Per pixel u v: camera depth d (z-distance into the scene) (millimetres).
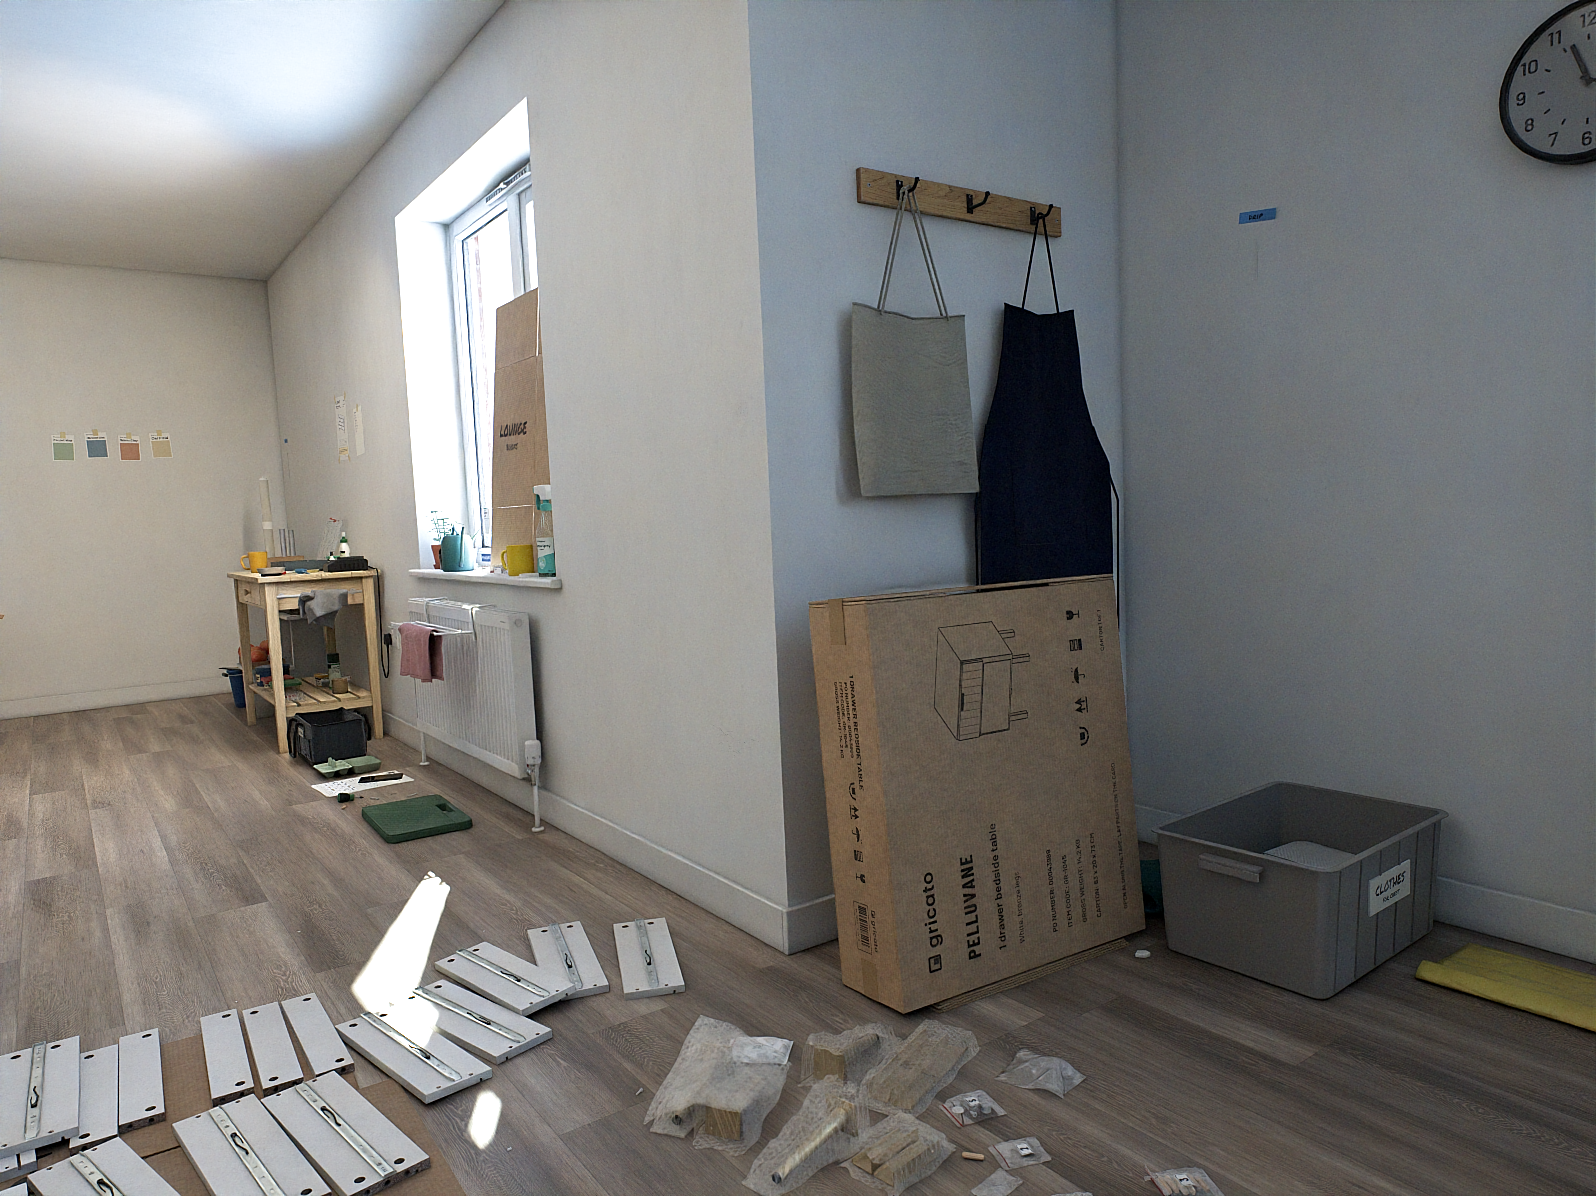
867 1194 1409
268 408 6206
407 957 2250
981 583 2419
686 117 2254
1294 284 2361
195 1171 1514
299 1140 1555
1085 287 2655
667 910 2456
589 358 2739
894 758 1881
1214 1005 1890
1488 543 2088
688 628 2433
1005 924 1996
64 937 2446
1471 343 2082
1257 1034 1782
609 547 2736
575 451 2858
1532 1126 1497
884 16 2238
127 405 5796
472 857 2909
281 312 5903
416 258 4069
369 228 4314
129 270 5774
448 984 2074
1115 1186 1404
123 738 4867
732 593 2263
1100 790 2142
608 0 2493
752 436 2150
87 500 5708
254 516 6188
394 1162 1494
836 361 2203
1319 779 2410
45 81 3388
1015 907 2011
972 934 1954
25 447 5540
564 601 3004
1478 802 2142
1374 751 2303
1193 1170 1410
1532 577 2031
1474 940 2114
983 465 2411
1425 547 2183
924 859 1905
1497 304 2040
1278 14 2339
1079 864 2103
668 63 2295
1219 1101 1590
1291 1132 1506
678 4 2242
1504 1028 1768
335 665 4750
